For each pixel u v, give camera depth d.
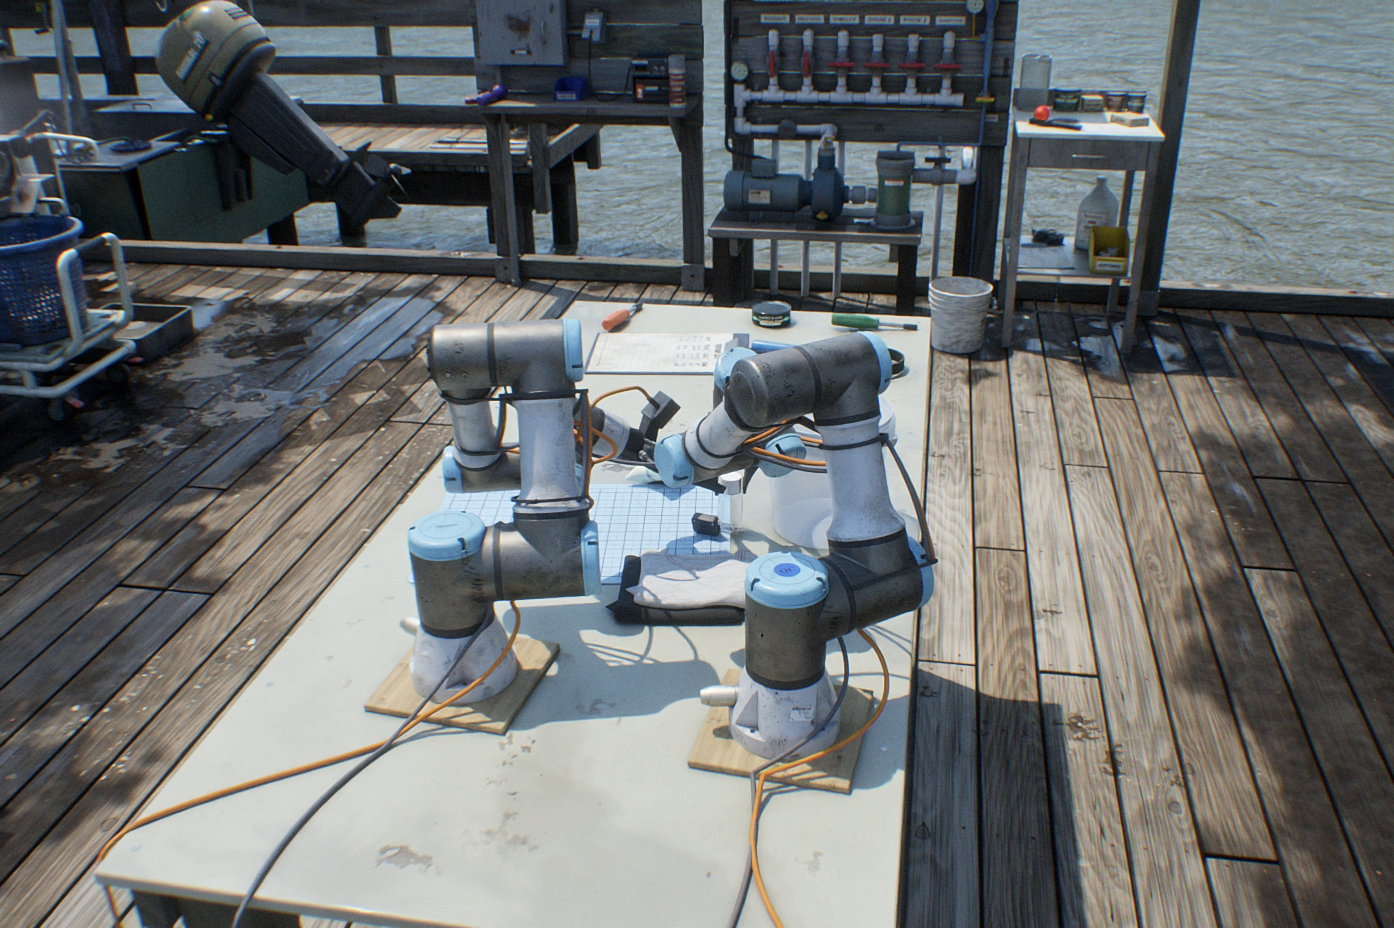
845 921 1.164
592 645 1.581
